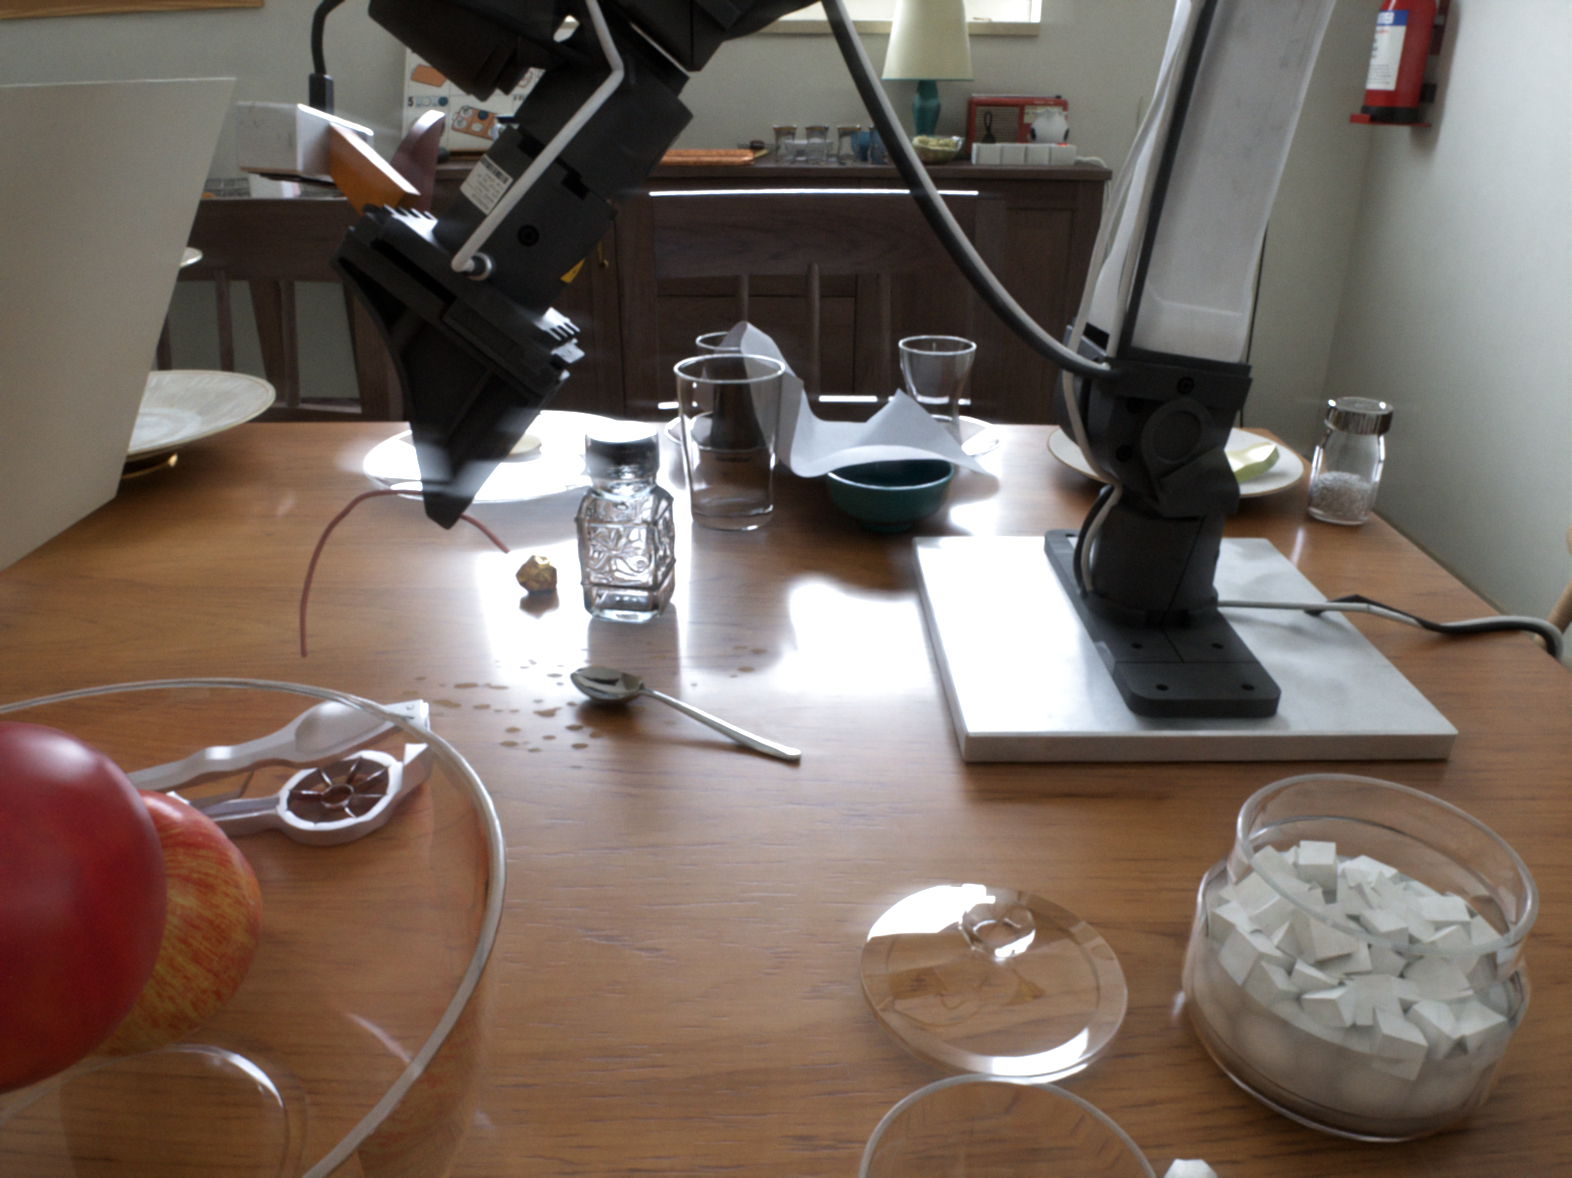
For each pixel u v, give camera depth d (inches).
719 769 19.13
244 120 15.60
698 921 15.70
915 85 102.71
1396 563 27.13
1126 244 19.61
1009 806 18.16
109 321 24.54
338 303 112.51
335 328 113.64
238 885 12.53
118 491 31.83
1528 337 80.70
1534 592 80.11
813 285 49.04
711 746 19.78
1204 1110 12.72
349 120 104.80
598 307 96.30
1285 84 17.76
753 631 23.82
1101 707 19.74
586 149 16.57
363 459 34.34
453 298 18.34
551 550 27.80
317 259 47.59
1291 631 22.40
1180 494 20.00
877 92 13.63
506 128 17.00
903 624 24.12
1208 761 19.31
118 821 9.65
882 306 49.40
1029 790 18.56
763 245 48.37
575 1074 13.25
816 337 49.55
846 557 27.41
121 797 9.88
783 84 102.90
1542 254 78.89
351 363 115.22
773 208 47.74
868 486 27.47
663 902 16.06
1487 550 85.97
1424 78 94.05
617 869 16.72
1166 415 19.29
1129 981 14.61
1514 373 82.45
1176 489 19.94
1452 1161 11.98
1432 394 93.82
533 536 28.63
